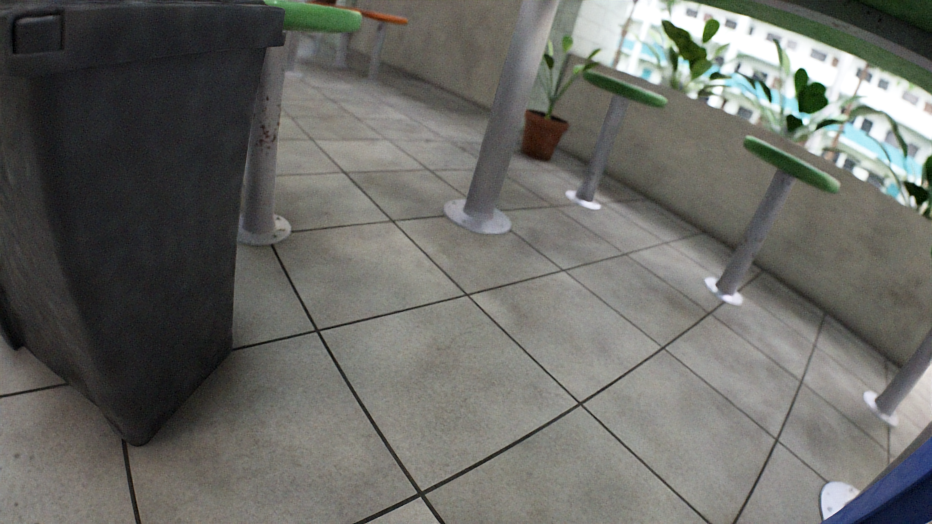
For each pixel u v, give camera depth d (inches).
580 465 20.69
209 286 16.64
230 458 15.77
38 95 6.20
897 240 41.49
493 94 102.19
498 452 20.35
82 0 6.31
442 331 27.56
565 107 82.89
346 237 34.42
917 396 35.99
